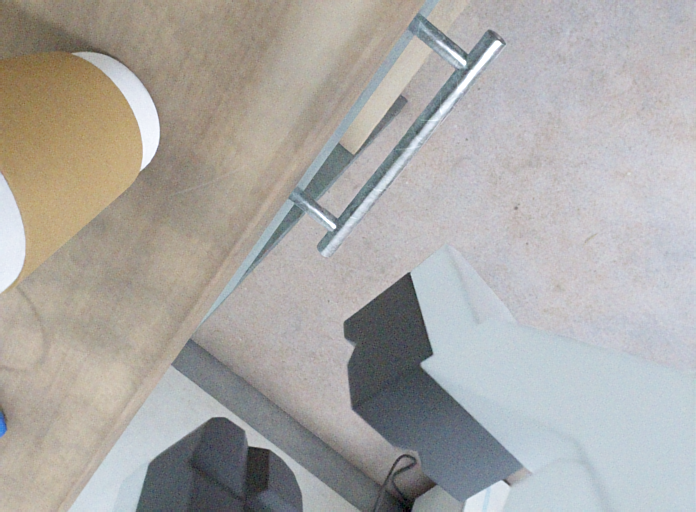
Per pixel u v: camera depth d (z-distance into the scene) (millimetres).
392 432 60
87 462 349
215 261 245
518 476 1493
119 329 284
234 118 211
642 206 1090
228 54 200
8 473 387
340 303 1417
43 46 222
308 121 202
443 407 59
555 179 1117
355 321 68
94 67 197
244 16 192
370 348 63
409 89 1126
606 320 1219
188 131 219
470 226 1217
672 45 959
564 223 1151
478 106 1100
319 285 1412
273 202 227
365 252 1327
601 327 1229
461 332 55
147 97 212
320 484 1578
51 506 389
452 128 1134
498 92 1077
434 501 1498
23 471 379
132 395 305
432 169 1185
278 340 1538
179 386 1535
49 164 166
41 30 219
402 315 63
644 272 1147
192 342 1633
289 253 1396
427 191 1211
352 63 188
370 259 1331
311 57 191
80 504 1248
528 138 1098
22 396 338
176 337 275
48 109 171
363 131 884
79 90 185
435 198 1212
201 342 1634
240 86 204
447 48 314
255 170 218
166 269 256
